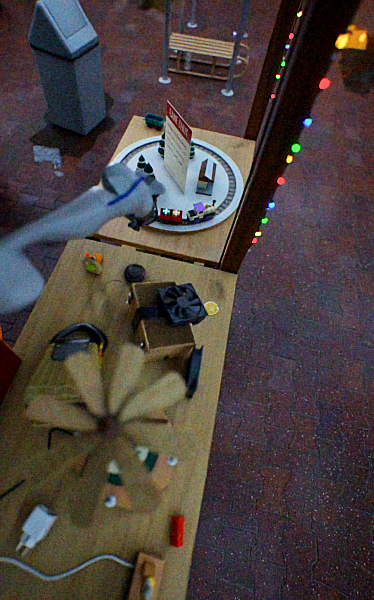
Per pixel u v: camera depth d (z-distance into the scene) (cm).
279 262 226.0
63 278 107.5
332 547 147.0
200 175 139.1
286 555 144.1
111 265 111.5
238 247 102.4
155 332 88.4
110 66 338.6
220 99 320.9
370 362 193.6
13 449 81.8
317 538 148.0
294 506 153.8
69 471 80.4
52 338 97.1
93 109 270.3
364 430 173.6
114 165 66.7
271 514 151.7
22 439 83.1
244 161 158.8
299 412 176.3
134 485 44.1
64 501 77.1
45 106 295.8
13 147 265.1
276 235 237.8
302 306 209.5
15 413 86.1
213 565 140.4
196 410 89.7
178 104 311.1
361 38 409.1
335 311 209.4
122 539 74.2
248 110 314.9
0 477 78.5
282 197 257.8
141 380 92.7
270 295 211.9
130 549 73.4
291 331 200.0
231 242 101.5
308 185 267.2
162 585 70.7
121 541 74.0
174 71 338.7
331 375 187.9
